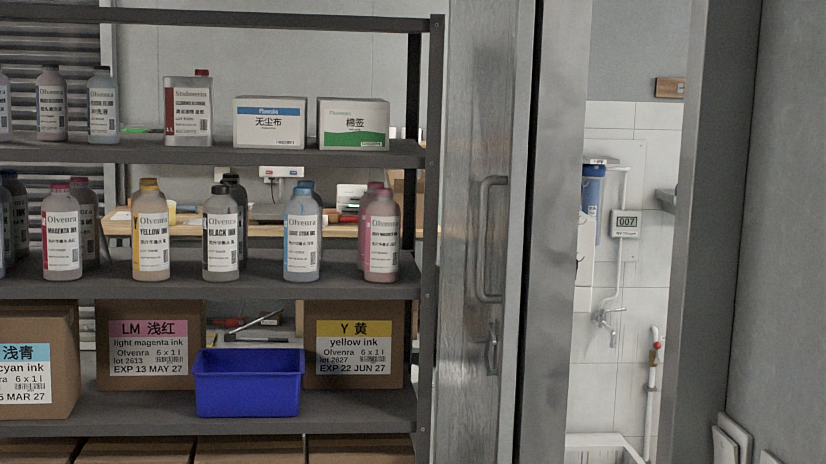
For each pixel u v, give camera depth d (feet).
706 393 4.066
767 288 3.731
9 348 7.879
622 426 12.966
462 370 9.619
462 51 9.825
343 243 19.467
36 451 8.259
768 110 3.739
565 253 7.585
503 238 7.720
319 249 8.494
